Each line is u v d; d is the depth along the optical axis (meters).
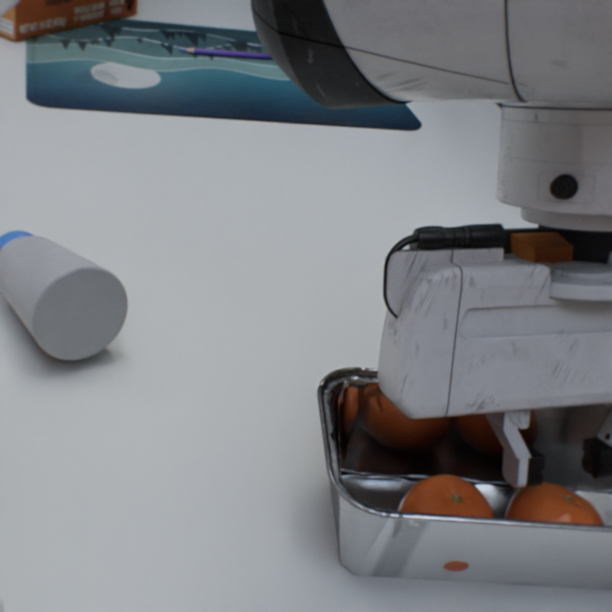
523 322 0.431
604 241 0.505
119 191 0.755
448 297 0.415
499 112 1.080
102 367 0.562
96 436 0.511
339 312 0.659
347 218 0.785
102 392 0.543
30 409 0.520
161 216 0.732
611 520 0.526
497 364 0.431
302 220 0.768
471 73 0.335
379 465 0.521
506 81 0.333
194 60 1.042
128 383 0.553
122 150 0.820
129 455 0.503
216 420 0.539
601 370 0.446
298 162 0.864
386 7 0.328
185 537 0.461
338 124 0.955
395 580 0.462
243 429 0.537
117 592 0.427
